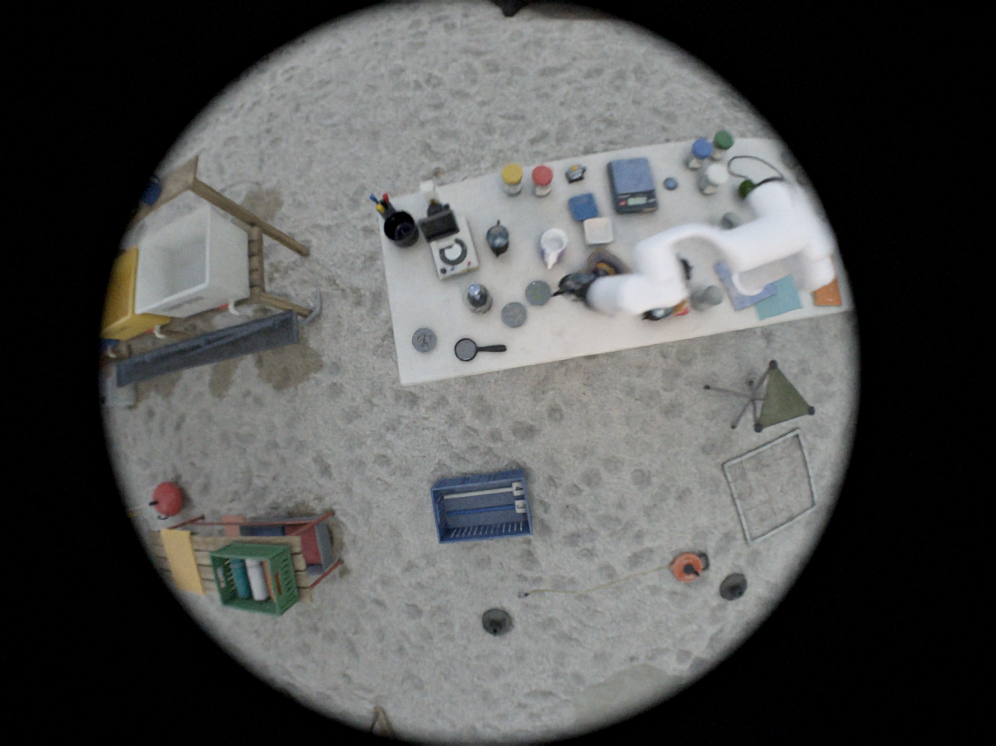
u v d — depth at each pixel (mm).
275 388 2117
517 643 1801
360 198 2110
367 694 1908
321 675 1962
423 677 1865
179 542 1662
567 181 1175
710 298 1080
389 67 2157
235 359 2179
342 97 2196
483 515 1859
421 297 1228
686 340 1773
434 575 1896
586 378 1840
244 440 2133
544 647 1777
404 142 2092
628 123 1886
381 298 2044
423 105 2092
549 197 1181
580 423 1831
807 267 688
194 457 2194
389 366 2010
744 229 544
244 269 1594
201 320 2249
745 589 1609
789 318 1035
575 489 1813
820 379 1640
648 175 1090
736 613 1624
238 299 1609
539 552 1819
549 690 1752
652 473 1759
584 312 1140
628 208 1103
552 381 1866
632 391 1801
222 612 2103
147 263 1476
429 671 1862
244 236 1614
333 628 1967
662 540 1727
